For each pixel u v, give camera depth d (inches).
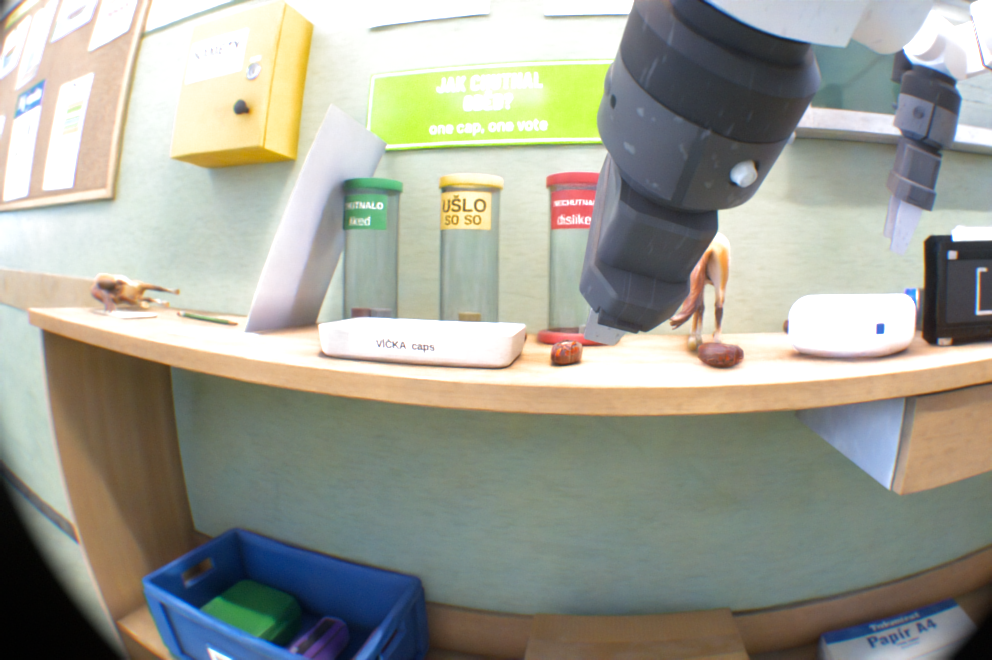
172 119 35.38
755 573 27.38
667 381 15.93
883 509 26.35
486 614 28.78
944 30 17.03
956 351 15.89
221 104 29.42
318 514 31.56
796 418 27.89
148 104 36.05
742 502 27.96
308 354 19.22
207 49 30.01
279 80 30.24
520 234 30.81
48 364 21.05
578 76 30.71
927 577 24.24
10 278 39.18
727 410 15.13
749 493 27.95
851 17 6.18
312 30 33.56
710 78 7.22
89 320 20.54
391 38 32.79
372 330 18.60
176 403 33.79
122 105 35.90
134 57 36.45
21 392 38.45
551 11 31.20
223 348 18.47
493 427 30.33
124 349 18.54
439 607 29.21
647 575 28.40
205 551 26.70
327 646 24.38
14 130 40.68
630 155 9.02
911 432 14.40
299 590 29.82
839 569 26.43
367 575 29.18
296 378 17.10
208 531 32.91
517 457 30.02
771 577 27.18
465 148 31.57
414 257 31.59
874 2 5.88
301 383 17.06
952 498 25.36
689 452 28.68
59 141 37.97
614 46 30.74
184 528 31.55
